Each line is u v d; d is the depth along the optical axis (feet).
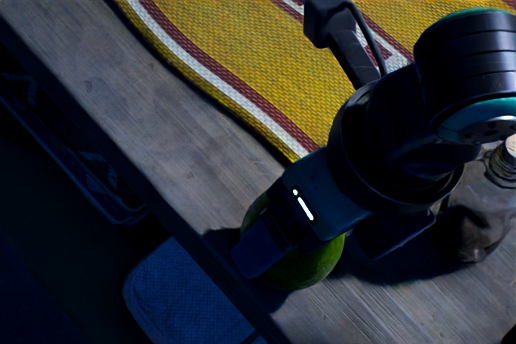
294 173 1.536
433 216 1.596
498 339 1.969
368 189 1.472
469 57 1.275
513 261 2.054
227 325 3.545
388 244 1.577
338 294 1.970
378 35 2.265
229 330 3.537
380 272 2.004
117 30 2.193
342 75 2.200
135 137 2.075
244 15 2.242
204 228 1.999
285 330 1.926
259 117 2.118
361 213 1.540
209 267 2.023
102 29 2.189
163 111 2.113
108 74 2.138
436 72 1.297
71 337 4.327
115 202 3.744
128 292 3.605
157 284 3.580
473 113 1.271
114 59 2.157
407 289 1.994
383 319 1.958
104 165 3.688
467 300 2.000
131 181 2.098
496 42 1.279
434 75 1.300
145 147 2.067
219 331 3.531
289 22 2.250
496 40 1.280
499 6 2.343
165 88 2.140
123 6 2.204
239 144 2.099
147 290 3.568
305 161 1.541
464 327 1.972
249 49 2.194
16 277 4.421
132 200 3.695
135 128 2.085
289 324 1.928
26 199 3.872
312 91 2.167
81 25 2.187
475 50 1.275
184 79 2.156
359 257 2.013
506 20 1.296
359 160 1.489
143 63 2.162
